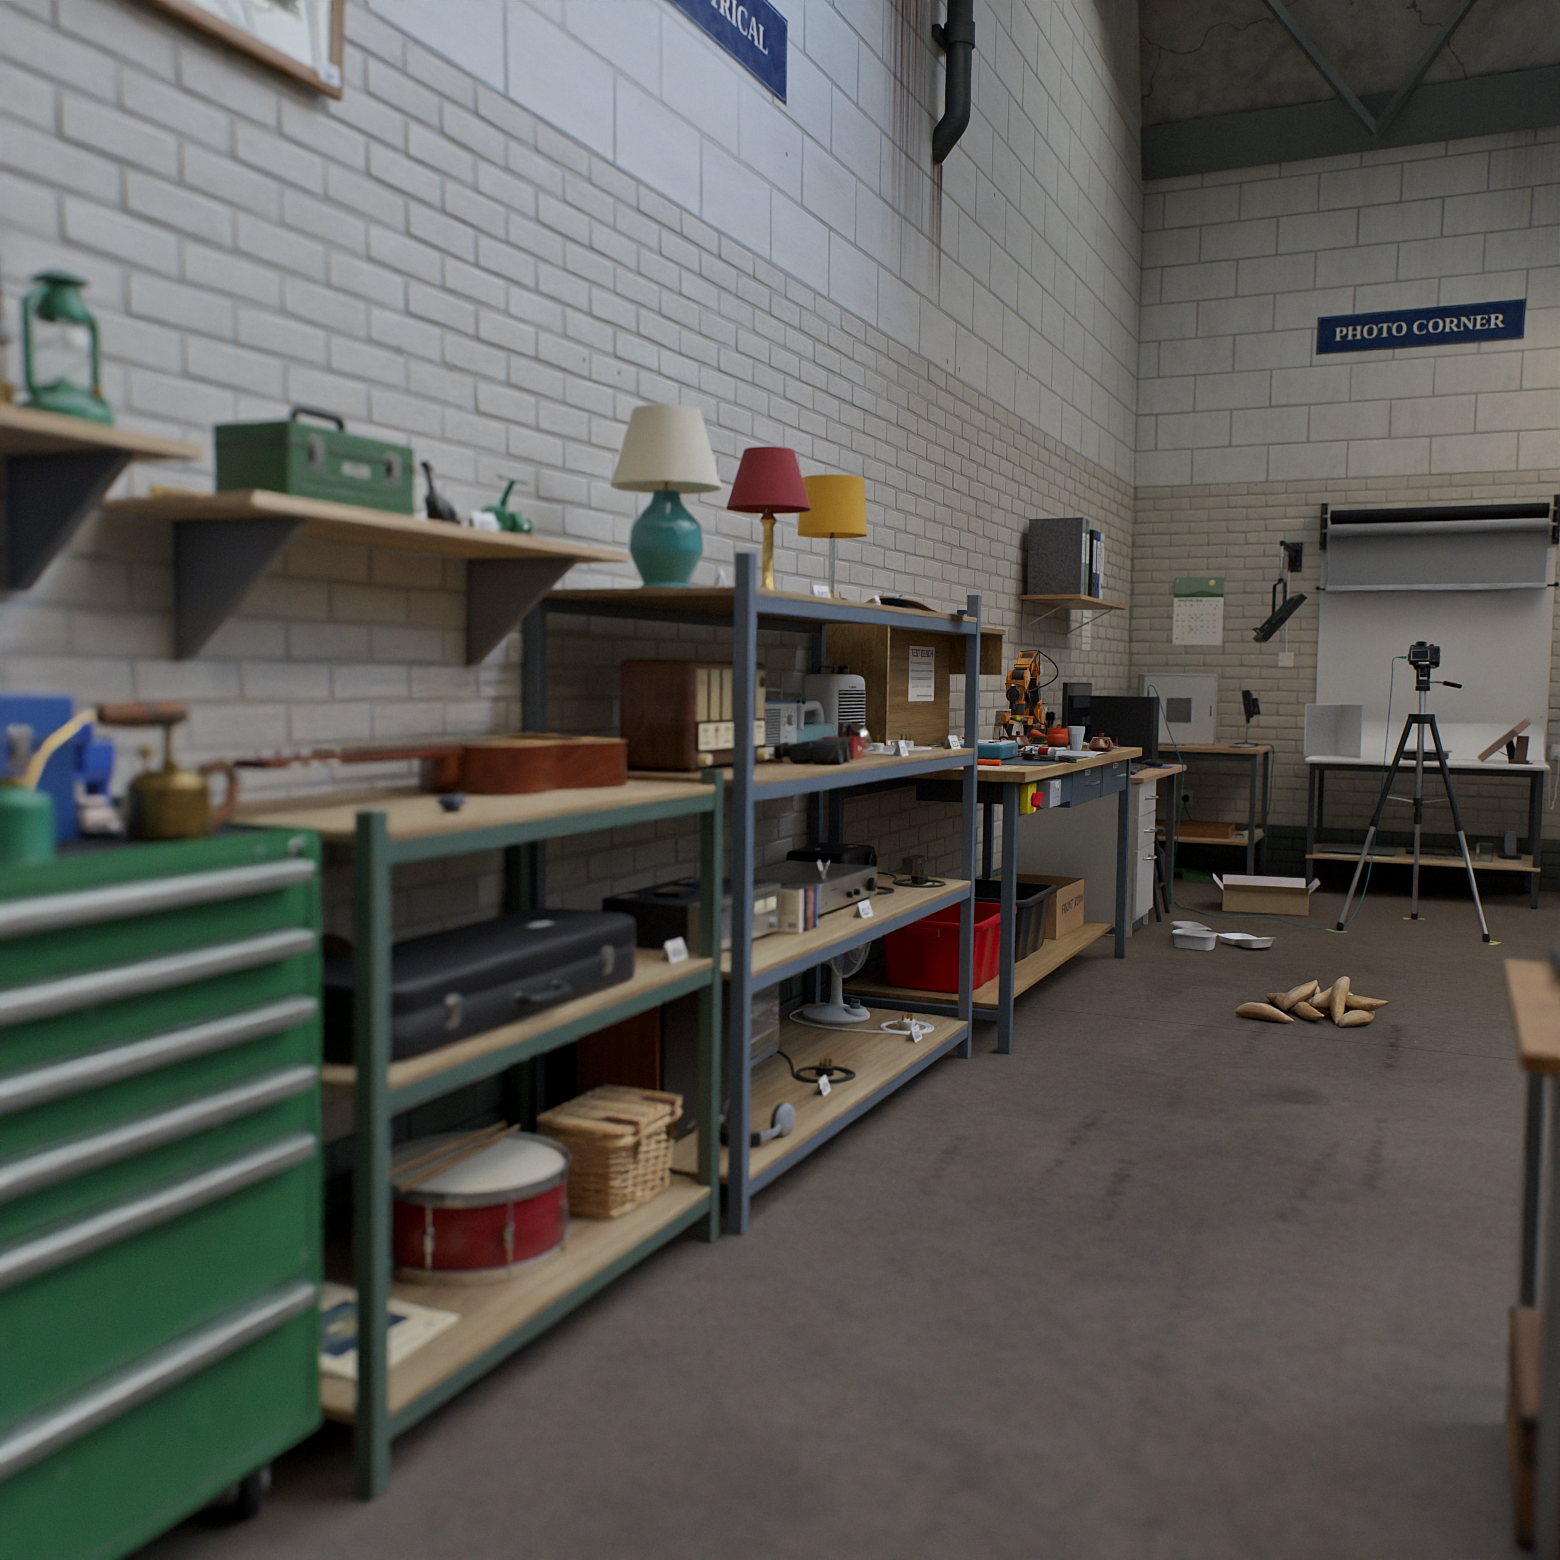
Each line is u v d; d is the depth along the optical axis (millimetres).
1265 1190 3489
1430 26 8394
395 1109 2154
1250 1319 2787
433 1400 2267
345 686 2784
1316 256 8936
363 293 2792
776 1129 3392
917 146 5521
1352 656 8961
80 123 2219
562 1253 2721
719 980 3099
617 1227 2873
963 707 6340
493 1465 2242
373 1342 2129
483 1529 2077
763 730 3546
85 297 2238
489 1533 2068
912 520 5643
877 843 5439
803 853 4496
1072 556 6971
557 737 2970
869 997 4903
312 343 2673
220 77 2460
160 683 2388
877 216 5181
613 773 2937
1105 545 8758
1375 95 8590
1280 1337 2714
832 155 4800
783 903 3623
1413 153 8694
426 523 2504
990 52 6292
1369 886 8705
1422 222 8693
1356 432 8896
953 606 6152
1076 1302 2847
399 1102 2161
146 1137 1759
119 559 2311
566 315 3420
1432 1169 3663
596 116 3504
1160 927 7156
